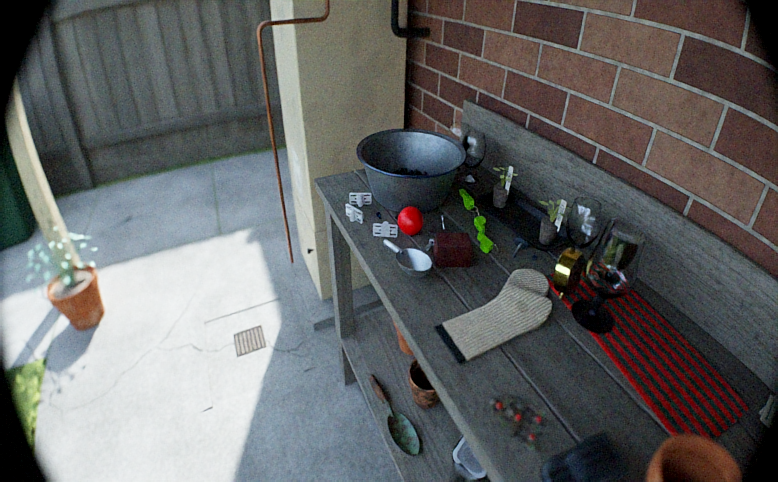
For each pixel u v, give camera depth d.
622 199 0.774
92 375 1.472
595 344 0.629
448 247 0.757
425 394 1.080
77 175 2.745
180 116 2.982
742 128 0.548
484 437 0.499
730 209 0.598
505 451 0.484
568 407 0.535
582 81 0.833
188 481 1.183
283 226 2.425
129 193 2.738
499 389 0.559
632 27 0.690
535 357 0.607
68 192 2.754
